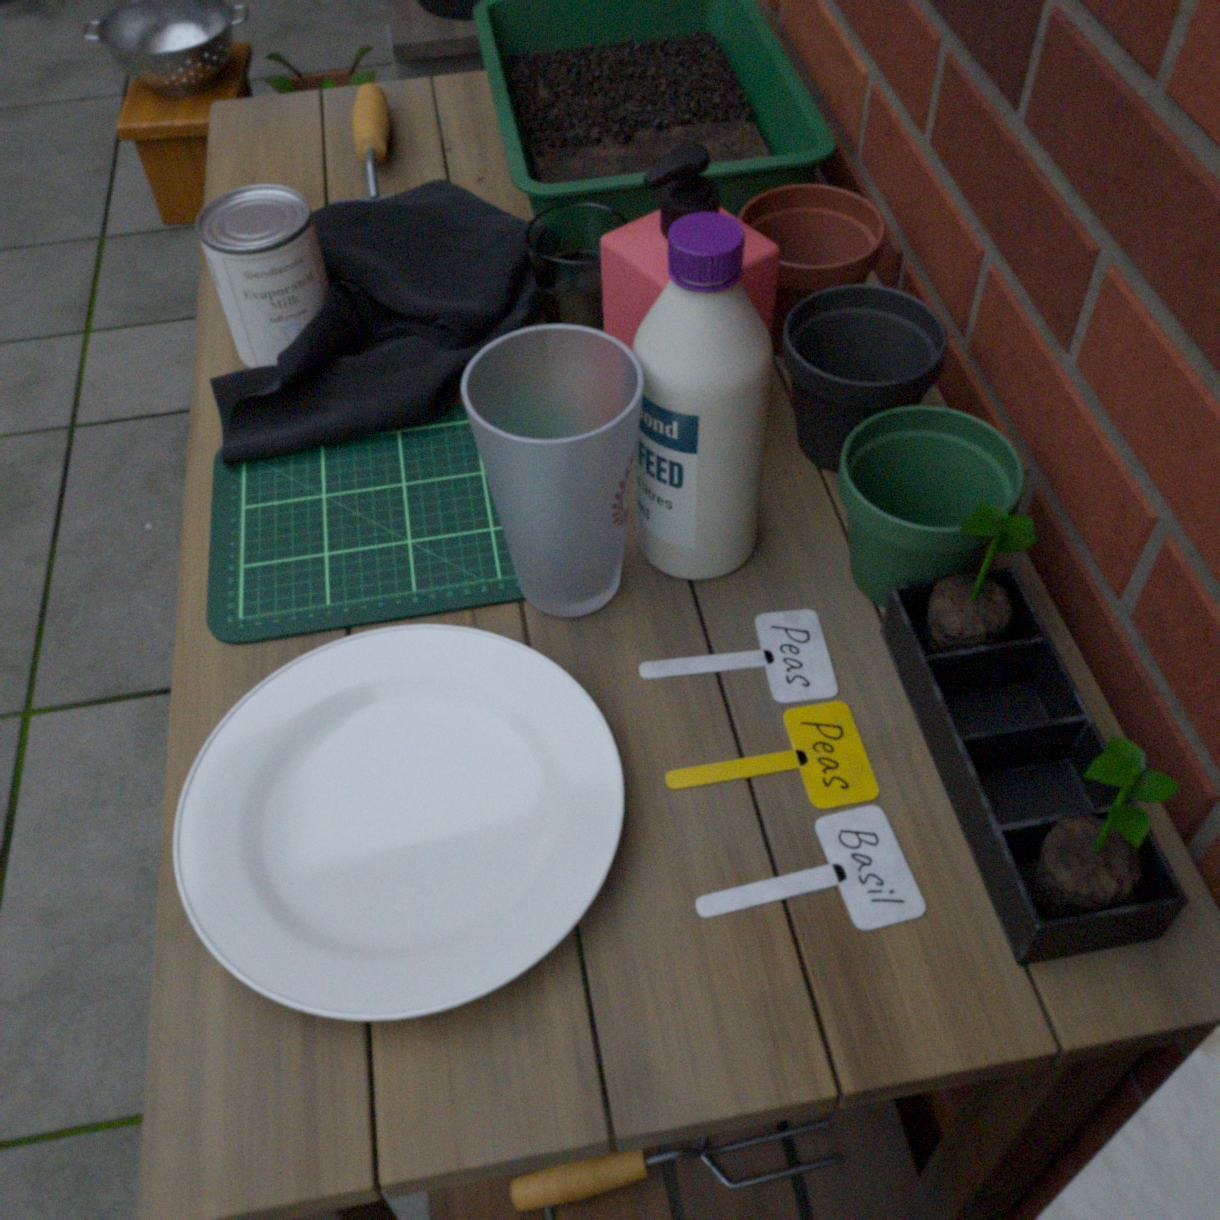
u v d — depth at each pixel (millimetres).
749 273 705
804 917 576
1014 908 550
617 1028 545
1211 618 551
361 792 621
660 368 603
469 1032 546
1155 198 542
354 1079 534
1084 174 599
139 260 2433
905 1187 1019
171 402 2151
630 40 1064
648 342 607
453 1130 519
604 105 1008
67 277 2401
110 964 1483
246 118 1072
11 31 3097
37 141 2742
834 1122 1054
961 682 644
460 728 644
